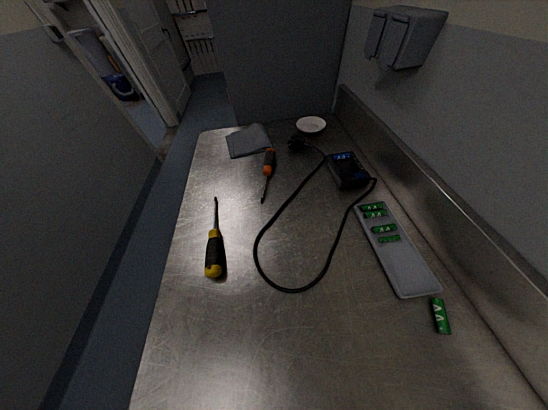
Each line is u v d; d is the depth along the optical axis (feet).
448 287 0.974
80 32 8.865
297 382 0.796
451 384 0.754
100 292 3.759
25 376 2.558
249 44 1.794
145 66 6.556
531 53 0.647
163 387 0.822
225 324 0.954
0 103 2.724
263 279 1.080
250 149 1.859
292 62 1.965
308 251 1.165
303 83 2.151
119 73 10.574
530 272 0.705
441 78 0.970
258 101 2.252
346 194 1.431
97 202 3.999
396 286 0.960
